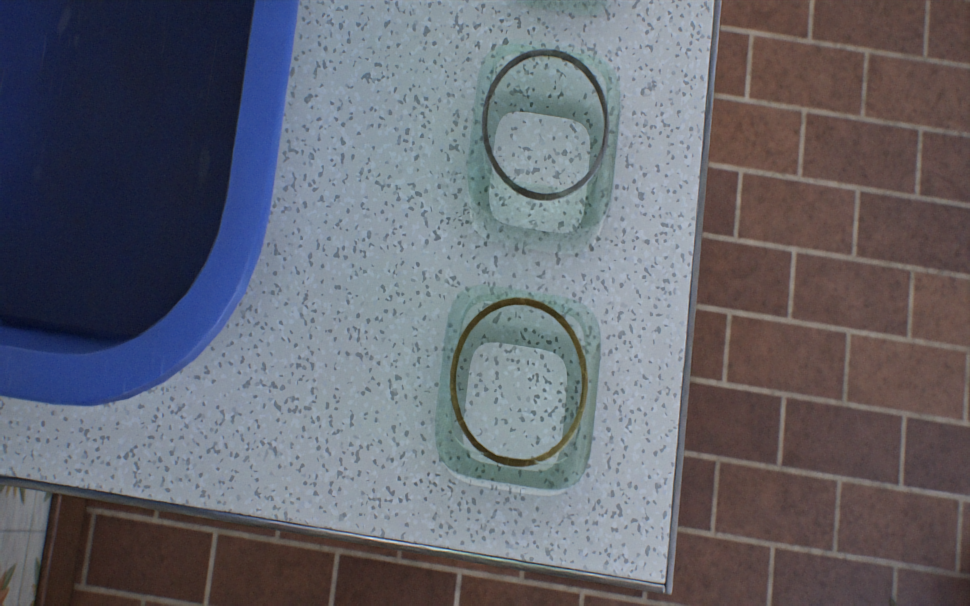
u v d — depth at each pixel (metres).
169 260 0.667
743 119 1.475
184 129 0.678
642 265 0.673
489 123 0.684
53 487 0.652
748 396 1.425
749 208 1.458
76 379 0.511
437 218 0.676
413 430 0.658
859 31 1.492
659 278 0.672
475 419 0.659
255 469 0.655
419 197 0.678
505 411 0.660
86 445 0.656
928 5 1.498
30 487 0.652
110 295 0.664
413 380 0.662
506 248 0.674
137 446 0.656
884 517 1.405
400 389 0.662
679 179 0.680
